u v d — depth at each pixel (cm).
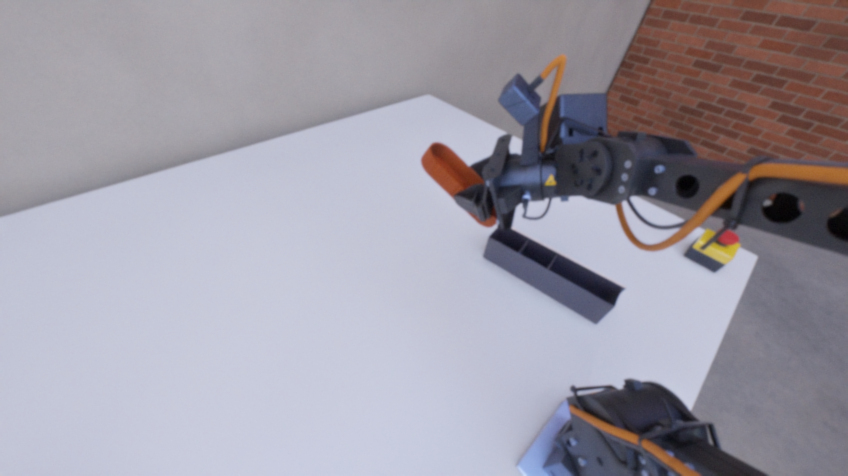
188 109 85.0
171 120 83.9
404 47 119.4
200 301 56.0
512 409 45.7
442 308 57.4
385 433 42.7
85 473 38.2
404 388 47.1
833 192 14.7
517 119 32.4
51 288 56.5
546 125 34.1
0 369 46.2
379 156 94.7
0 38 59.0
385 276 62.1
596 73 256.2
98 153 77.9
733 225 18.7
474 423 44.1
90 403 43.6
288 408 44.4
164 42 74.2
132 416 42.7
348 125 108.4
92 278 58.4
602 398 30.3
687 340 55.1
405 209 77.3
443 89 147.0
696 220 20.9
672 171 22.4
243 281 59.6
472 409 45.4
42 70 64.5
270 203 76.4
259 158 90.7
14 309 53.2
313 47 97.4
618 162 25.5
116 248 63.9
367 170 88.9
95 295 55.9
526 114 31.7
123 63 71.7
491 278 63.0
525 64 180.3
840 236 16.2
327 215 74.3
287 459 40.1
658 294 62.1
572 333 55.0
